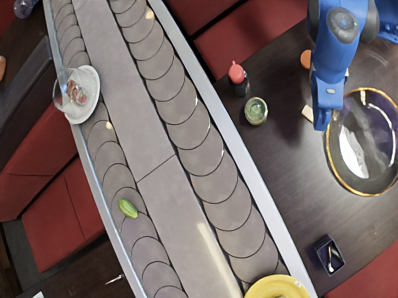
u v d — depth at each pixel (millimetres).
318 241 706
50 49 727
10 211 1326
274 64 795
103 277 955
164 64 578
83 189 1365
